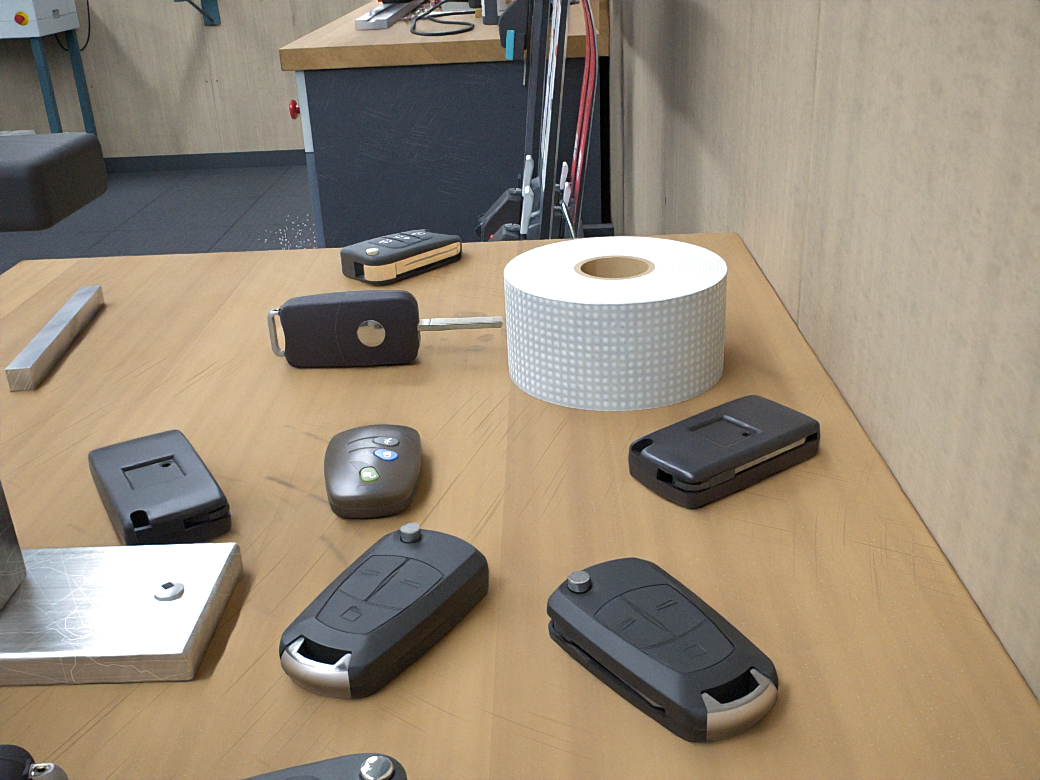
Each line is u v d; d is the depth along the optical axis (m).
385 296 0.514
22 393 0.518
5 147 0.276
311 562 0.368
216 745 0.287
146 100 5.294
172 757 0.284
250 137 5.362
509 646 0.320
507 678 0.307
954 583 0.339
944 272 0.349
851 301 0.457
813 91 0.510
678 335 0.460
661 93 1.152
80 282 0.682
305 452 0.446
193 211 4.611
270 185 5.012
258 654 0.323
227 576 0.346
